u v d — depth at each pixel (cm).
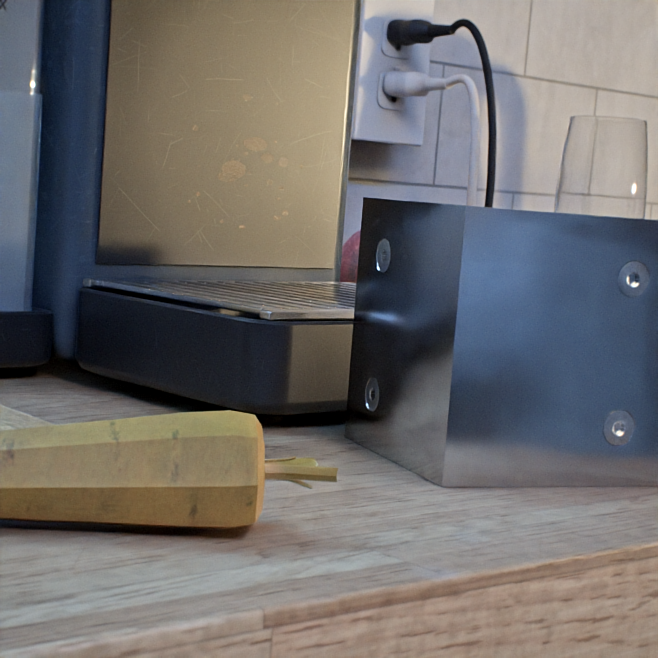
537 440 47.2
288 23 68.4
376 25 108.6
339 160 71.8
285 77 68.7
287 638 32.1
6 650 27.8
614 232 47.3
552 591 38.2
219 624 30.8
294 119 69.4
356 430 52.9
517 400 46.8
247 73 67.1
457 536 39.7
